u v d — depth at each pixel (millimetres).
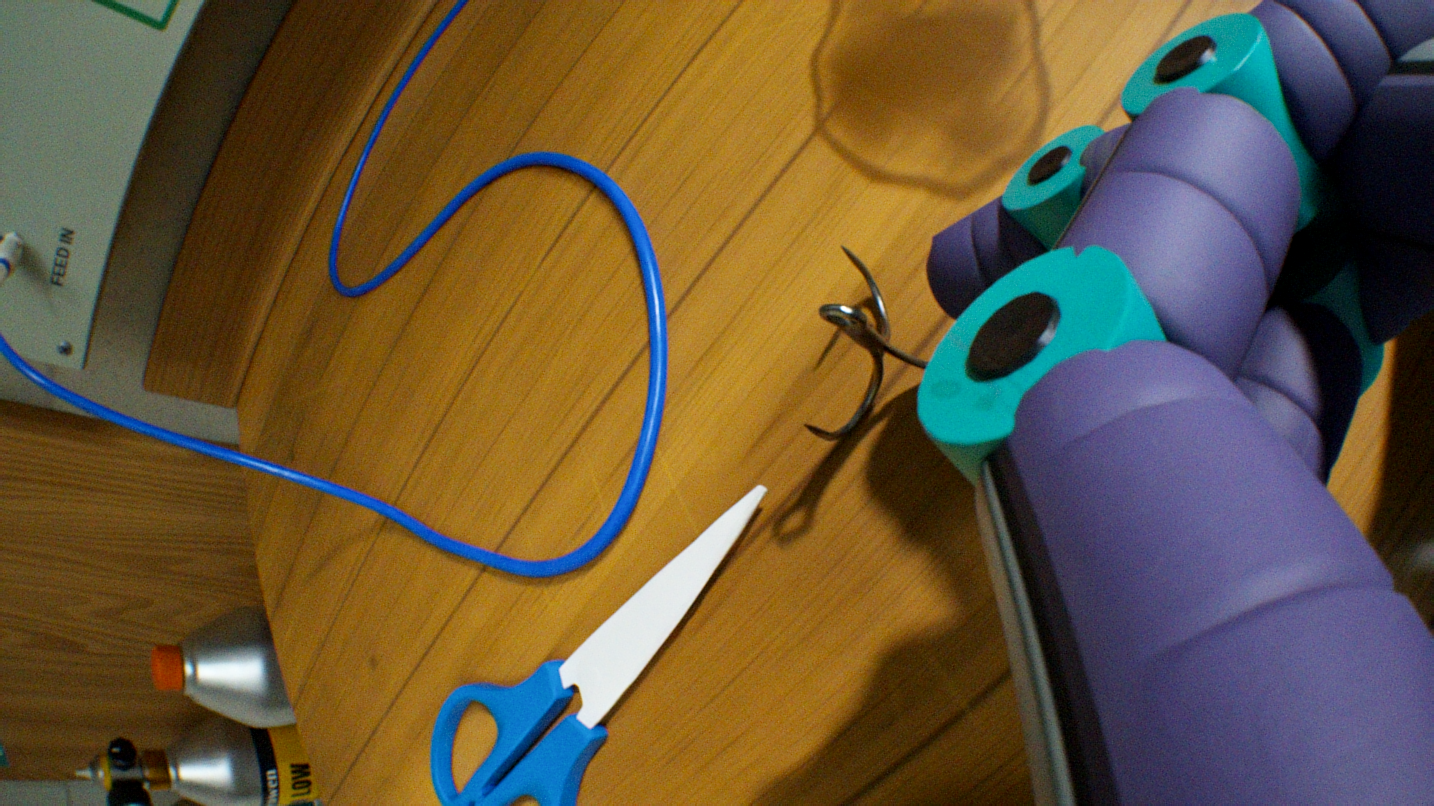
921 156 112
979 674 91
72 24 109
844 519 109
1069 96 97
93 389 268
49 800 374
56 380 245
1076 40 97
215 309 293
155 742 455
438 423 184
